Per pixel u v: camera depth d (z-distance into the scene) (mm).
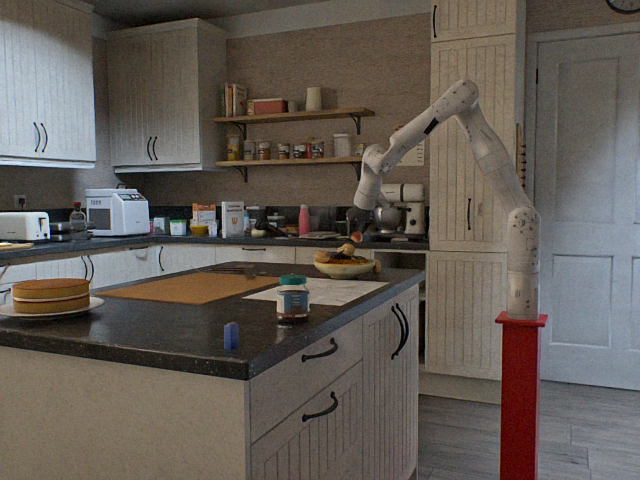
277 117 4046
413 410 2153
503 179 1724
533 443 1711
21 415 1268
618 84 3406
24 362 1252
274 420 1138
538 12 3539
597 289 3534
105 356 1129
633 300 3467
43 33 3468
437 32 3205
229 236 3887
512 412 1731
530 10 3557
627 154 3412
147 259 4031
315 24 4132
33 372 1243
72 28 3665
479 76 3133
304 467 1273
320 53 4132
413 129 1753
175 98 4216
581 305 3578
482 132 1748
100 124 4398
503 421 1744
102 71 4403
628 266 3454
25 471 1277
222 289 1734
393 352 1888
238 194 4494
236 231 3934
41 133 3473
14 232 3411
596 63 3449
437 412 3176
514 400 1726
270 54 4292
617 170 3439
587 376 3591
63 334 1198
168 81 4227
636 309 3460
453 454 2664
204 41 4180
